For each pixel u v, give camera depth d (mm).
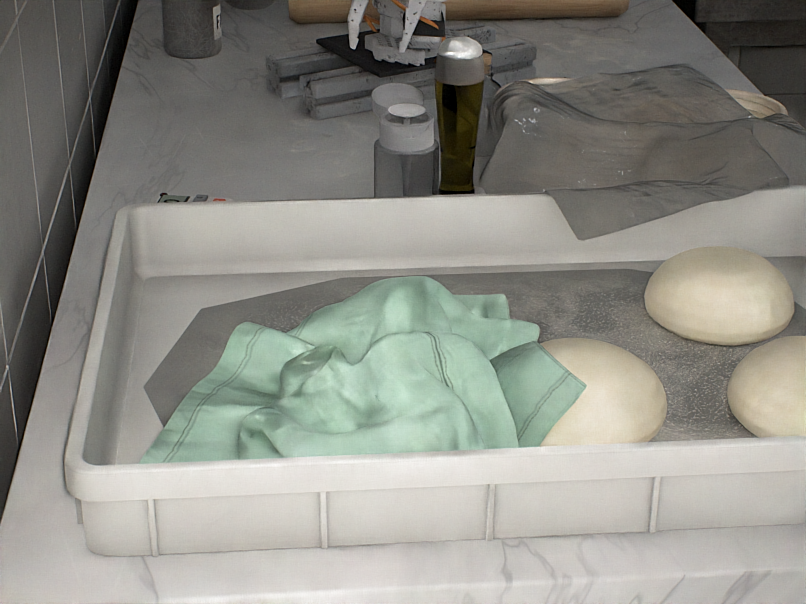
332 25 1909
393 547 890
